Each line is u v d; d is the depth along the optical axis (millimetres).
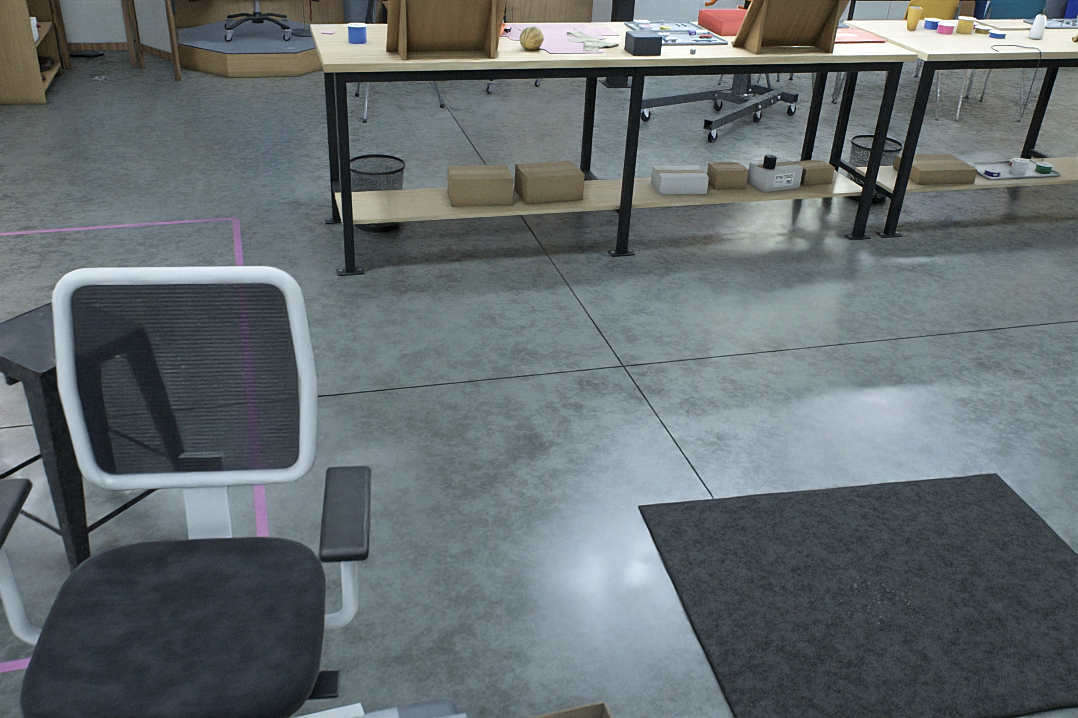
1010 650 2371
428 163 5301
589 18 8714
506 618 2397
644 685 2234
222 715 1545
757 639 2364
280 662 1641
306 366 1817
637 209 4845
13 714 2087
